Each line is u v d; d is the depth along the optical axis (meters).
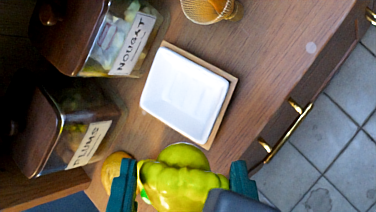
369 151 1.159
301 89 0.689
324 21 0.459
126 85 0.596
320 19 0.461
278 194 1.304
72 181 0.602
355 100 1.174
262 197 1.330
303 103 0.992
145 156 0.587
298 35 0.475
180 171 0.271
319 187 1.238
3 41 0.564
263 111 0.501
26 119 0.478
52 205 1.149
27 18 0.575
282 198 1.298
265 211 0.122
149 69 0.576
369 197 1.163
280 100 0.490
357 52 1.163
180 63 0.507
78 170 0.634
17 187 0.509
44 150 0.467
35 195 0.523
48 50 0.455
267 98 0.498
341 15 0.449
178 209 0.276
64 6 0.438
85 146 0.539
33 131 0.473
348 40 0.886
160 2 0.562
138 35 0.499
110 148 0.617
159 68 0.519
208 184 0.269
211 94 0.508
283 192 1.295
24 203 0.498
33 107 0.471
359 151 1.174
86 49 0.429
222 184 0.279
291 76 0.482
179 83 0.526
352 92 1.177
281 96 0.489
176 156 0.292
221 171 0.532
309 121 1.245
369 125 1.156
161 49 0.507
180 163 0.288
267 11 0.492
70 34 0.436
